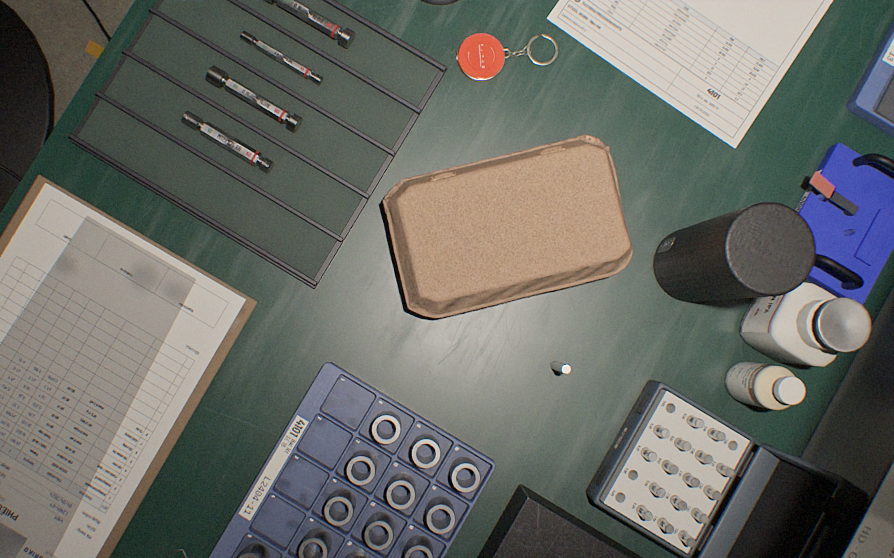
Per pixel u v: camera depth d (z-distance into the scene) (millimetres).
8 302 691
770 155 711
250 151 688
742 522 654
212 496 685
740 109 712
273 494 683
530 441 692
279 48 706
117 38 711
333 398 689
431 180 639
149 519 683
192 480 686
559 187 636
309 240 695
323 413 677
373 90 704
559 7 715
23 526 678
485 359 696
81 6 1528
